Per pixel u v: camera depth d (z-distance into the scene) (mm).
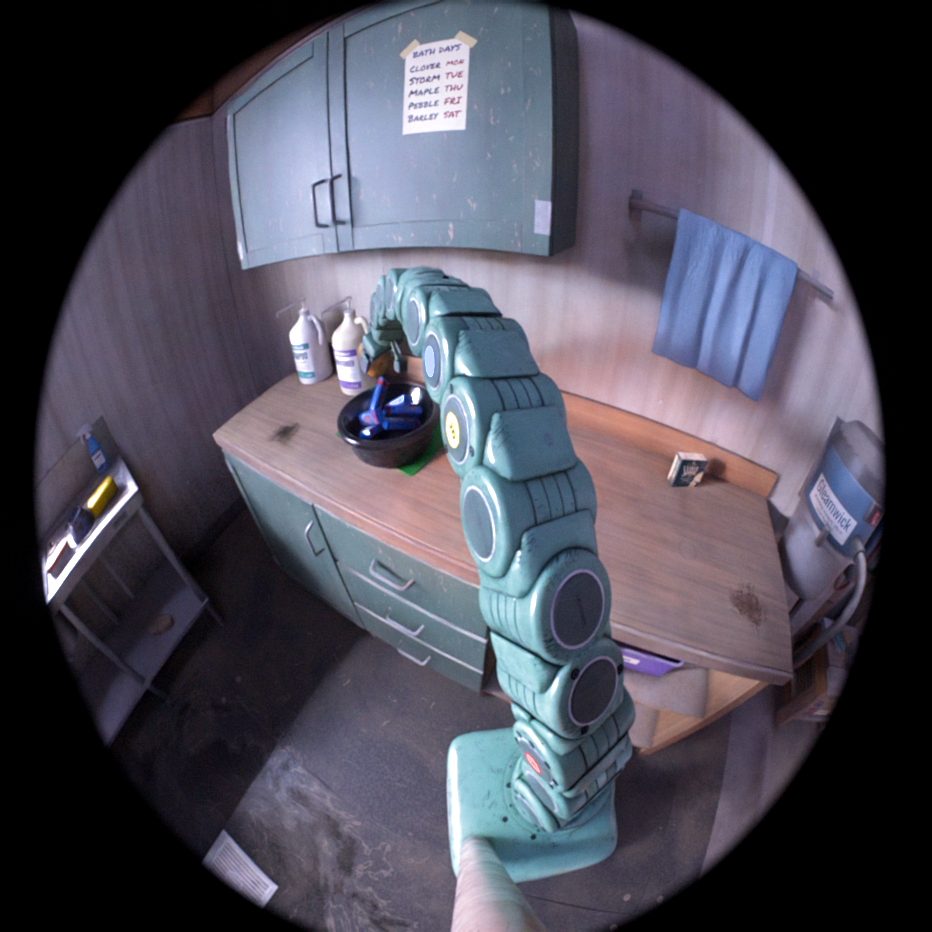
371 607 1177
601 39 355
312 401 1207
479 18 281
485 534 287
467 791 446
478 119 437
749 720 969
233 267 1409
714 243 503
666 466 916
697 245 534
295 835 797
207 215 1161
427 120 468
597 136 554
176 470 1497
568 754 266
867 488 366
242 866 619
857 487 397
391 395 1037
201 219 1139
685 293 614
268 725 1129
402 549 791
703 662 525
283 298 1374
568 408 1040
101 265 704
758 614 543
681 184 524
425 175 550
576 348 940
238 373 1770
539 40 283
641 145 515
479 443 288
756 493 816
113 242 715
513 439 283
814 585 565
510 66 342
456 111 439
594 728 265
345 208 658
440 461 943
